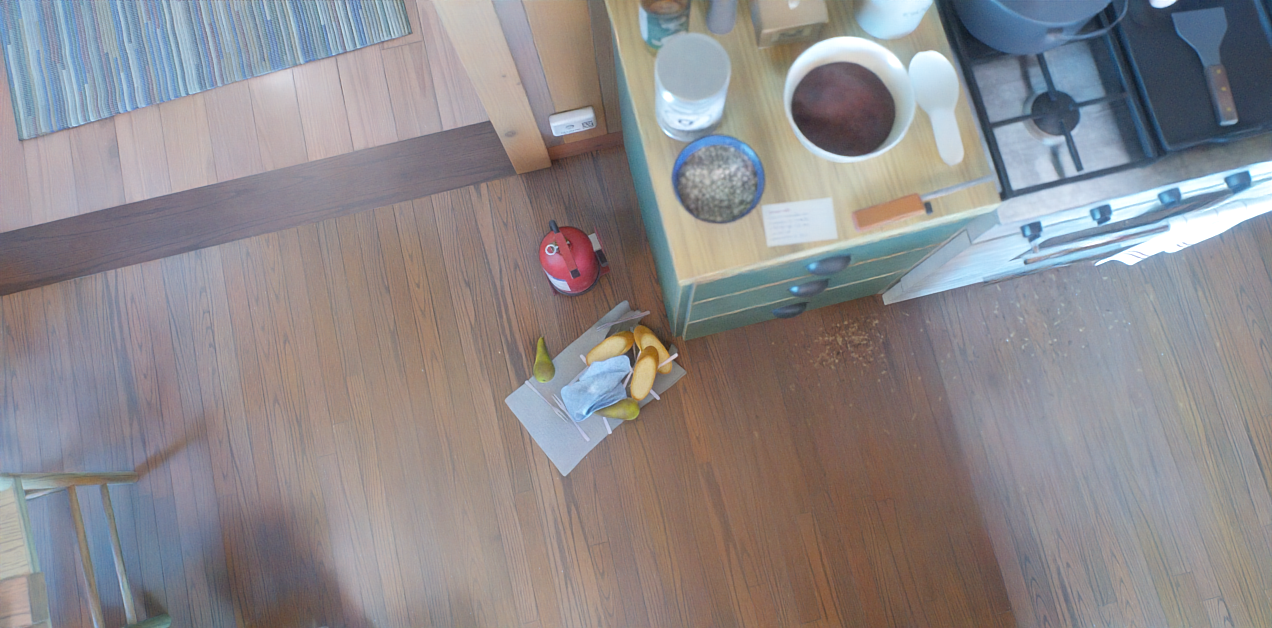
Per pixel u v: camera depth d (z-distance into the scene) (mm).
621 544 2260
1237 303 2395
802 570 2253
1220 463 2314
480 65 1782
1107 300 2392
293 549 2249
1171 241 1854
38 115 2449
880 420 2325
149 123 2456
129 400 2314
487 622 2221
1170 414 2337
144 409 2310
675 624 2225
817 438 2315
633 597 2236
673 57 1348
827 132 1444
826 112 1435
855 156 1448
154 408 2311
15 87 2461
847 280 1910
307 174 2433
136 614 2216
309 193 2423
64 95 2463
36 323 2349
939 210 1480
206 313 2359
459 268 2389
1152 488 2301
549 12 1681
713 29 1518
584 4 1684
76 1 2516
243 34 2502
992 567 2260
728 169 1445
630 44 1530
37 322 2349
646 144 1496
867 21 1508
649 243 2376
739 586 2244
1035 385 2347
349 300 2369
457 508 2272
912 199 1460
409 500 2274
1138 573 2261
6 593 1499
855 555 2261
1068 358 2361
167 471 2281
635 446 2306
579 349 2347
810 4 1456
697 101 1334
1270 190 1965
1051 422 2329
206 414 2310
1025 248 1912
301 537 2255
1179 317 2386
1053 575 2257
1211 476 2308
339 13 2517
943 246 1832
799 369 2348
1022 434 2322
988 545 2270
